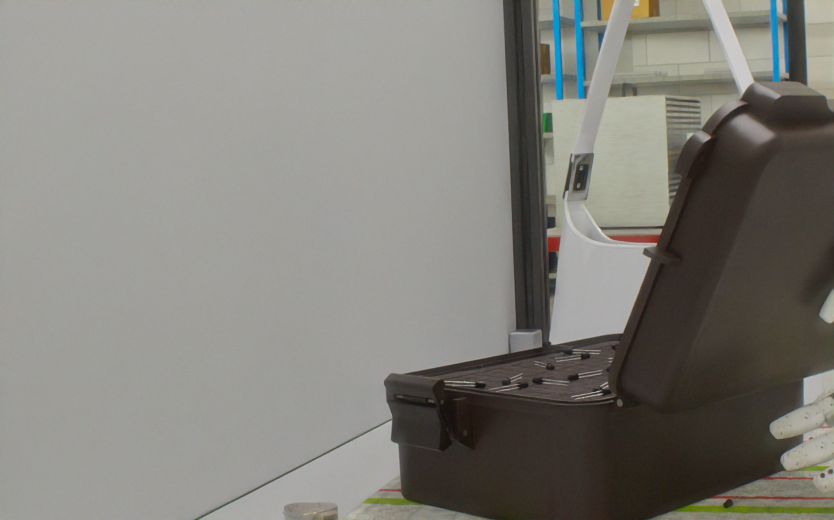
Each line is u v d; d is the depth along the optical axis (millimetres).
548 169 9021
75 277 731
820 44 8309
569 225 1227
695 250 676
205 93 863
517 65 1444
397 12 1165
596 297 1200
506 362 925
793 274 725
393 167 1152
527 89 1436
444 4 1273
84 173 740
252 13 922
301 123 990
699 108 3119
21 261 688
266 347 936
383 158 1132
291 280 972
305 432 989
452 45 1291
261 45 934
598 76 1197
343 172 1057
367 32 1104
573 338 1218
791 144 659
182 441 831
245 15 913
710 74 7999
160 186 813
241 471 899
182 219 836
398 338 1156
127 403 776
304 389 989
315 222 1010
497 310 1406
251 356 915
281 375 956
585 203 2873
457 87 1303
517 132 1444
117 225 770
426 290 1219
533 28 1436
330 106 1037
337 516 826
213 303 869
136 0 789
